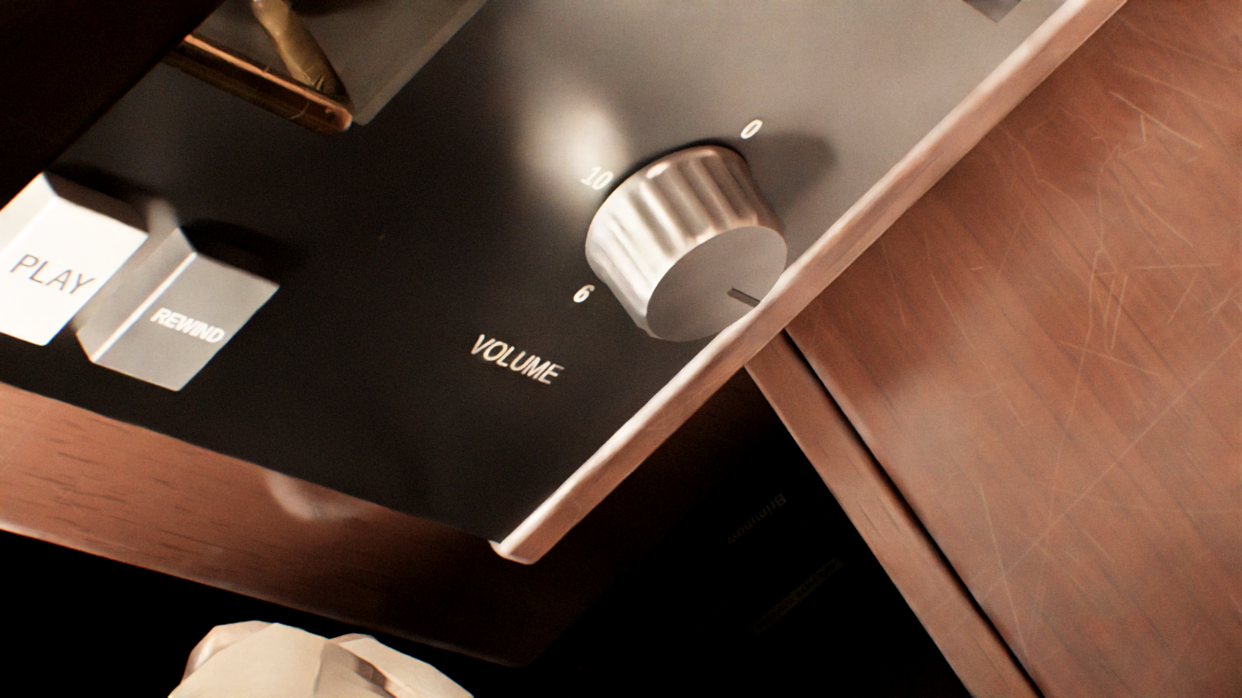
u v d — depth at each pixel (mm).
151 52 330
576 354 643
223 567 781
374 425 627
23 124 329
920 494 670
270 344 593
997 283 669
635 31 577
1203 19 651
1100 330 652
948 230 678
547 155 591
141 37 328
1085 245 658
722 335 663
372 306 599
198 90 533
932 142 647
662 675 1966
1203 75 649
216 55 467
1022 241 667
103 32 325
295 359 600
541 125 584
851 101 625
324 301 591
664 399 668
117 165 537
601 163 601
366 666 154
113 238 539
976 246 673
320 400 613
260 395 602
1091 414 650
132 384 582
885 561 672
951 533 664
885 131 638
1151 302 646
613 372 654
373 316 602
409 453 640
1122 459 644
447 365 624
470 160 582
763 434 858
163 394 588
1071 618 644
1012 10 629
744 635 1980
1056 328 658
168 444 735
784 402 695
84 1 320
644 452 678
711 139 612
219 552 776
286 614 2259
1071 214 661
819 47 608
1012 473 658
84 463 725
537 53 569
